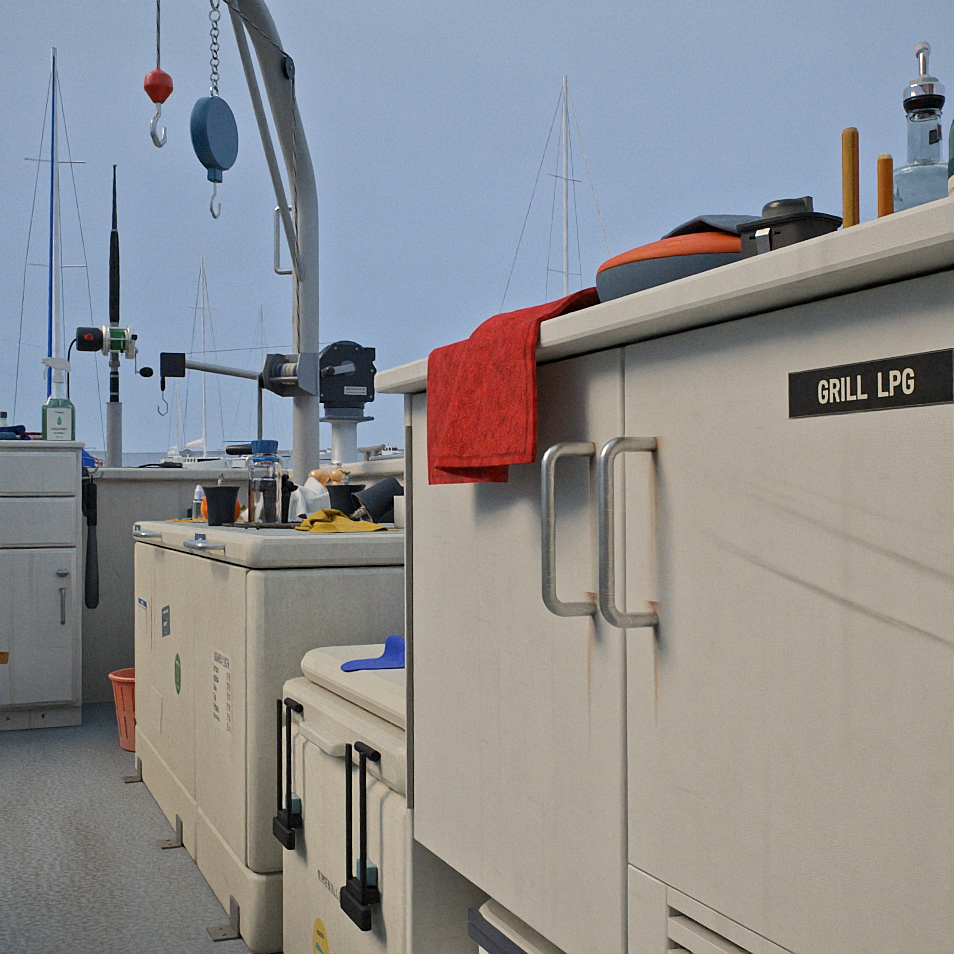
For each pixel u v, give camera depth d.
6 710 3.674
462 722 1.101
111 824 2.620
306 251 3.524
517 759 0.991
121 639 4.228
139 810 2.737
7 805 2.787
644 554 0.806
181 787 2.466
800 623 0.655
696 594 0.748
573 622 0.900
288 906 1.771
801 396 0.653
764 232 0.713
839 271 0.580
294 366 3.449
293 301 3.540
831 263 0.581
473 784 1.077
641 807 0.809
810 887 0.647
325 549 1.904
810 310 0.647
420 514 1.203
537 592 0.957
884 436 0.595
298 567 1.901
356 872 1.414
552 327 0.858
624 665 0.835
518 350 0.885
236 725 1.960
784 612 0.668
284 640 1.879
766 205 0.721
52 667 3.704
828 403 0.633
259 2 3.206
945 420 0.558
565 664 0.912
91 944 1.915
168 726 2.619
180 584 2.472
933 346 0.565
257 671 1.866
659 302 0.726
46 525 3.703
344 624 1.914
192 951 1.883
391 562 1.947
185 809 2.416
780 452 0.671
